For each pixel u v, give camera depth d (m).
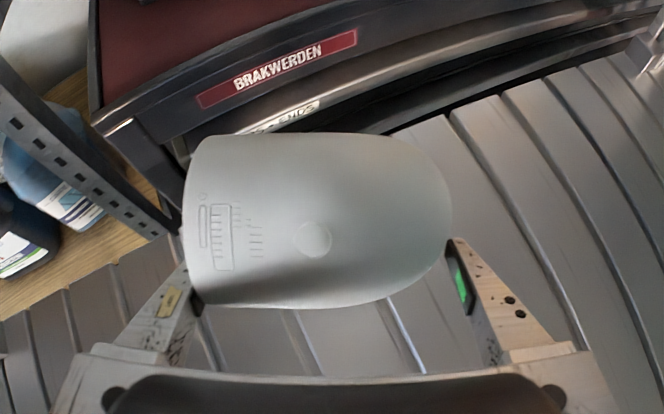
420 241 0.110
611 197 0.274
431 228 0.113
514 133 0.299
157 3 0.304
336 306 0.116
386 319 0.264
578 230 0.266
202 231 0.098
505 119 0.304
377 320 0.253
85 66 0.761
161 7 0.301
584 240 0.263
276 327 0.254
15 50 0.616
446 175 0.288
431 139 0.300
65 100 0.722
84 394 0.052
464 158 0.292
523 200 0.277
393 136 0.302
